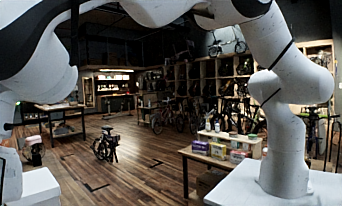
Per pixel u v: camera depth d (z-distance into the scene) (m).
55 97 0.266
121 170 2.729
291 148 0.503
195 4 0.353
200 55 7.175
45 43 0.194
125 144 3.983
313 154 2.830
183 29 7.285
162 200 1.956
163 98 5.839
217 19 0.389
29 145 0.807
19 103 6.426
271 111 0.540
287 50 0.440
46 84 0.230
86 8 0.209
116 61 9.005
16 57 0.165
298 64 0.446
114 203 1.918
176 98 8.309
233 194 0.558
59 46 0.232
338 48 3.756
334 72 3.876
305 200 0.482
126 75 10.107
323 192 0.502
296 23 4.707
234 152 1.382
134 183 2.340
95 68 7.698
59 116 7.365
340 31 3.672
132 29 8.794
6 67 0.166
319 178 0.586
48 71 0.218
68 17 0.200
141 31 9.199
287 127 0.504
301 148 0.504
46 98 0.256
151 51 9.114
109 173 2.639
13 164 0.277
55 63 0.225
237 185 0.609
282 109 0.546
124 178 2.480
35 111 7.191
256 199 0.521
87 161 3.099
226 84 6.145
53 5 0.177
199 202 1.674
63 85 0.262
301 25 4.622
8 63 0.163
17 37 0.159
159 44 8.730
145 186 2.259
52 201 0.488
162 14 0.304
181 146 3.698
